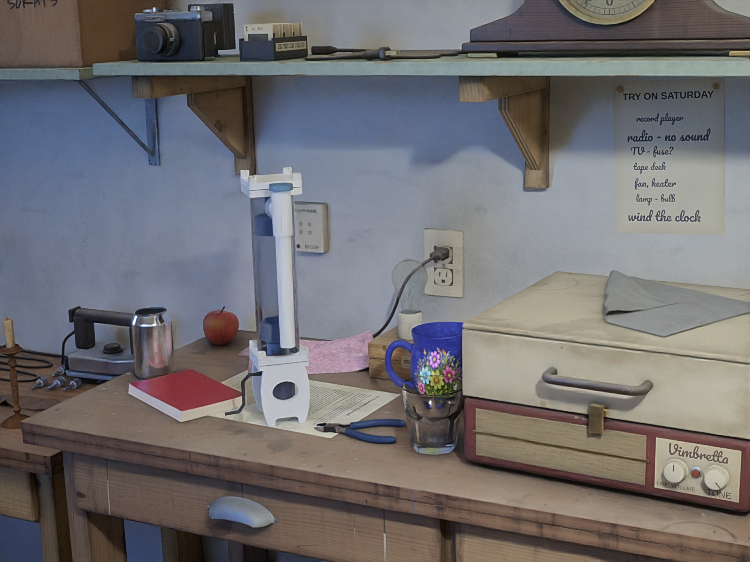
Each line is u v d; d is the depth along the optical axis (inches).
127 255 90.83
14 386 78.92
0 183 95.08
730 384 51.87
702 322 56.74
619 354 54.25
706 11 59.46
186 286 88.94
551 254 75.35
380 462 60.93
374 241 80.89
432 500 57.18
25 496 76.70
